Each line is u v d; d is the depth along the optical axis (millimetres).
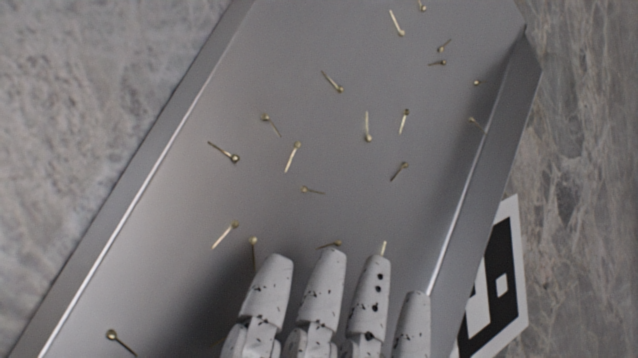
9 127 130
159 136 144
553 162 350
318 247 201
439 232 258
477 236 253
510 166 262
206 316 169
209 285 169
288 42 189
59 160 138
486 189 265
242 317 147
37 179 135
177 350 162
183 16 162
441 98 256
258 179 182
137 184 134
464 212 266
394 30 230
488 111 288
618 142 438
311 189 199
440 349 232
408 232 241
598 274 415
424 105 247
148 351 156
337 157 208
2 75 129
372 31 220
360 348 161
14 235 131
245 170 178
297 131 193
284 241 190
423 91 246
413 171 242
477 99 279
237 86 175
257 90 180
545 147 341
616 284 445
